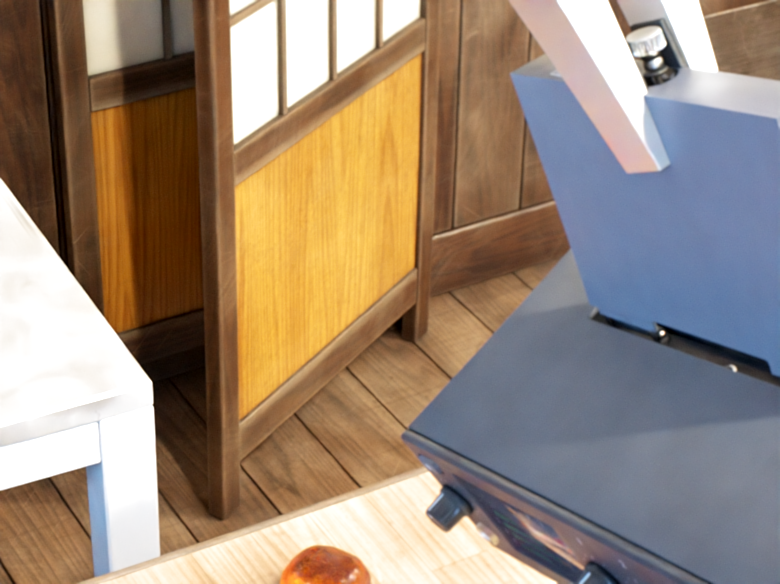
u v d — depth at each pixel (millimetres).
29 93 1937
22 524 1991
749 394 432
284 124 1807
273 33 1754
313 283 1972
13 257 1052
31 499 2026
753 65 2425
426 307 2211
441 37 2109
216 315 1825
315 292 1982
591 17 419
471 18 2113
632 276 474
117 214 2010
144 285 2073
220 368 1858
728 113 395
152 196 2016
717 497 415
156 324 2102
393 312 2145
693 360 458
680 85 420
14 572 1925
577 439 470
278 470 2036
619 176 455
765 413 423
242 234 1820
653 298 469
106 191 1989
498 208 2281
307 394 2033
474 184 2245
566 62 431
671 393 455
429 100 2043
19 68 1917
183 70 1942
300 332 1984
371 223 2037
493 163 2240
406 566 857
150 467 970
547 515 458
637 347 479
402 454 2042
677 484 429
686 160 421
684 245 441
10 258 1052
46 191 2007
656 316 472
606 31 421
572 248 498
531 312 528
